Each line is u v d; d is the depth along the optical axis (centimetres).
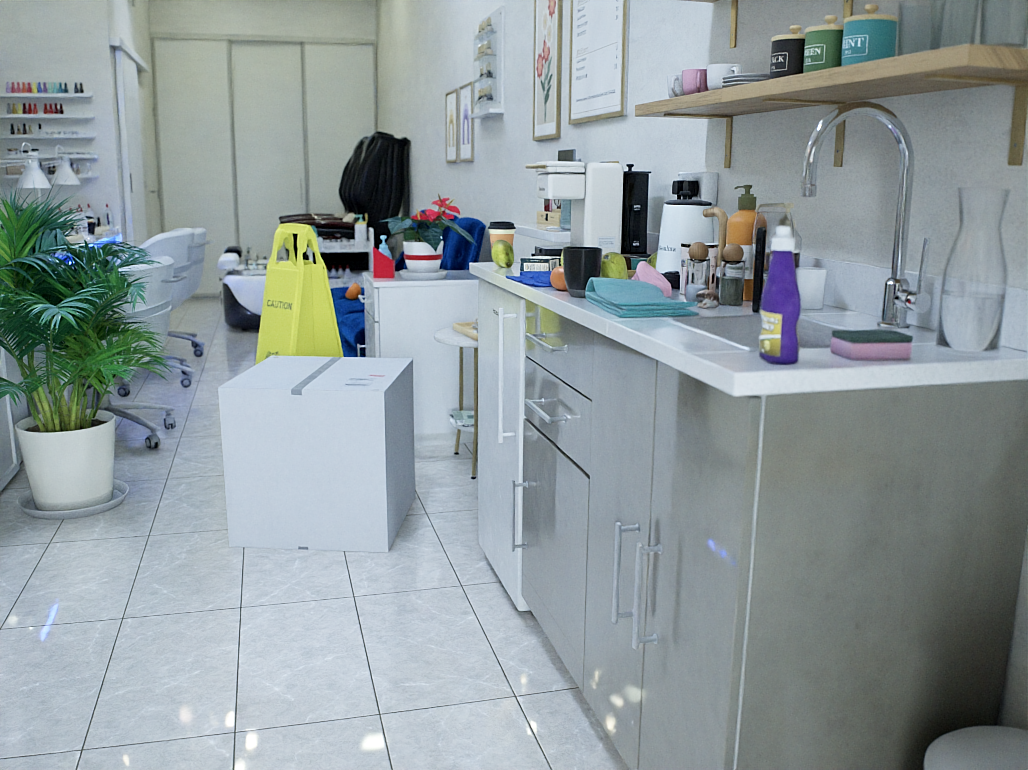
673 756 146.0
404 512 314.1
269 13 848.5
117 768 177.5
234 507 285.3
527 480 225.1
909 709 135.7
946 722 138.4
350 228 691.9
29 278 287.4
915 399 123.7
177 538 294.5
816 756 132.9
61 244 308.5
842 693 131.5
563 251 187.6
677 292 199.6
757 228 167.0
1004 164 136.6
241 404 277.8
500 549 254.0
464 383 397.7
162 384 514.8
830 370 119.3
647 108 216.6
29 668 213.5
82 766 177.7
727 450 123.9
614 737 172.7
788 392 118.4
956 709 138.3
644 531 153.8
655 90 259.7
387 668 217.7
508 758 183.7
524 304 220.8
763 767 130.7
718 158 225.6
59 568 269.8
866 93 156.2
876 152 166.3
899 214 150.9
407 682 211.6
